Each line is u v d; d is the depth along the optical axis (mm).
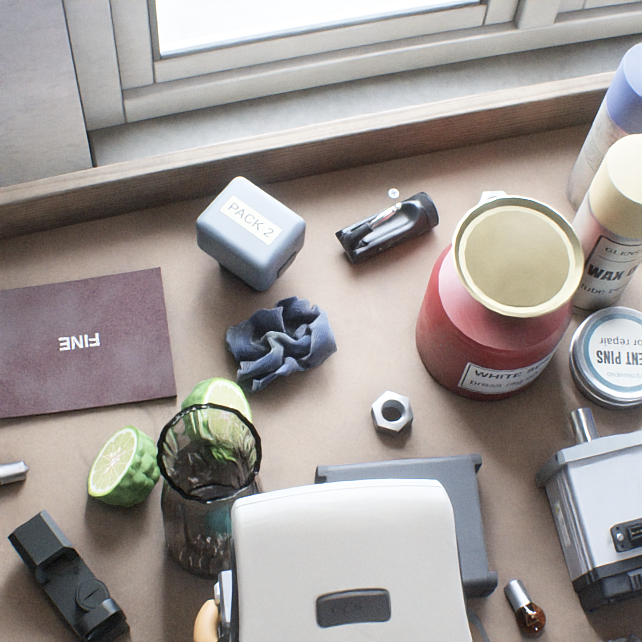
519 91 1098
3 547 973
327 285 1079
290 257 1027
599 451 947
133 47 1136
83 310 1050
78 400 1020
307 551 353
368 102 1251
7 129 1101
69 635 948
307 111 1243
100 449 1010
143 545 981
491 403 1044
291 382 1042
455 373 1009
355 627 354
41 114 1094
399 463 969
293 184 1117
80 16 1055
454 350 977
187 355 1047
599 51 1293
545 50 1289
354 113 1245
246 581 353
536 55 1286
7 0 942
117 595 963
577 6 1253
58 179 1039
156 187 1068
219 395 987
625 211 918
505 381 999
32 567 923
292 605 353
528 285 920
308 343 1026
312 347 1016
